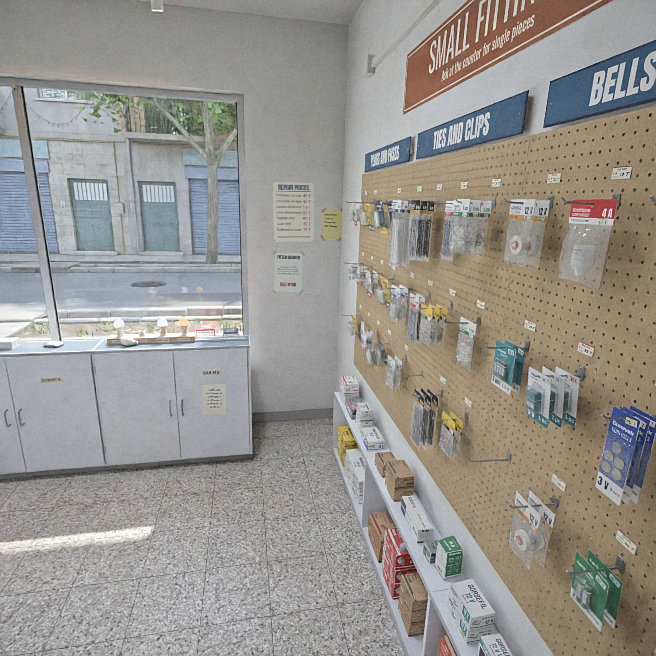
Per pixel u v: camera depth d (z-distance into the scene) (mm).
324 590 2004
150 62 2695
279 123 2935
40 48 2569
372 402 2533
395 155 1986
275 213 3092
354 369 2938
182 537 2294
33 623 1809
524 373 1101
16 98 2691
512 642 1220
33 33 2543
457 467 1470
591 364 885
